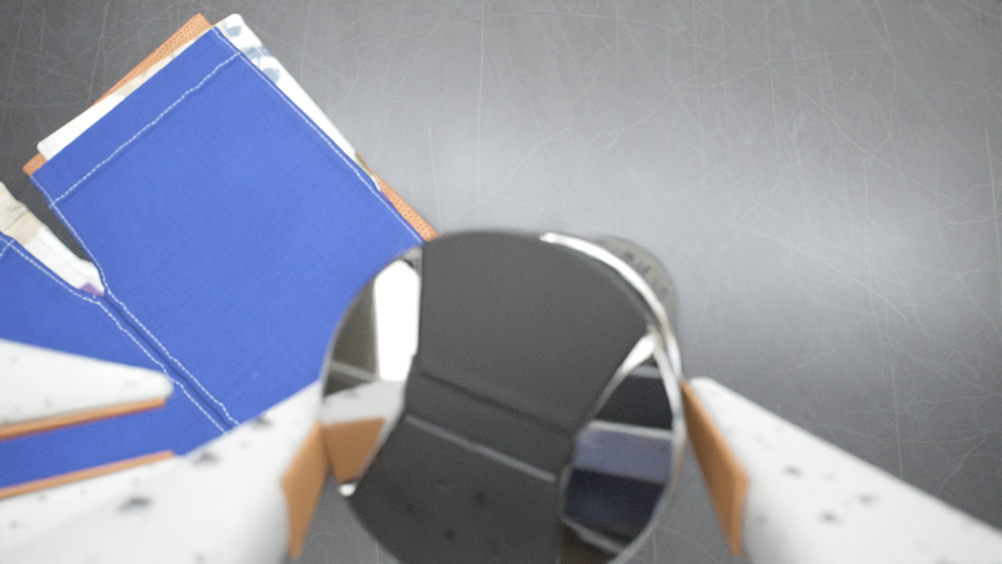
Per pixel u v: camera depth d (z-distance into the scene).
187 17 0.392
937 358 0.342
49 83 0.386
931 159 0.361
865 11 0.379
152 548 0.075
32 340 0.350
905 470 0.332
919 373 0.341
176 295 0.352
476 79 0.379
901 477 0.332
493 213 0.364
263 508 0.087
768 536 0.083
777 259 0.354
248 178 0.363
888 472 0.332
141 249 0.357
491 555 0.100
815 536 0.078
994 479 0.330
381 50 0.384
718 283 0.352
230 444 0.099
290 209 0.359
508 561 0.100
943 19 0.376
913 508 0.081
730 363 0.345
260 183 0.362
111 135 0.370
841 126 0.366
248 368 0.343
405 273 0.100
